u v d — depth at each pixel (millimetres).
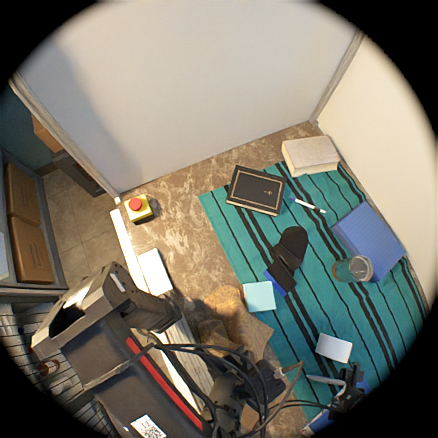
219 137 688
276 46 450
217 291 606
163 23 316
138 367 173
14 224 1045
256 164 763
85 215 1438
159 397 168
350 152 731
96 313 170
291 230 672
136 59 355
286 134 809
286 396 215
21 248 1018
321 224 684
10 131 1094
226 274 637
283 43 448
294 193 725
